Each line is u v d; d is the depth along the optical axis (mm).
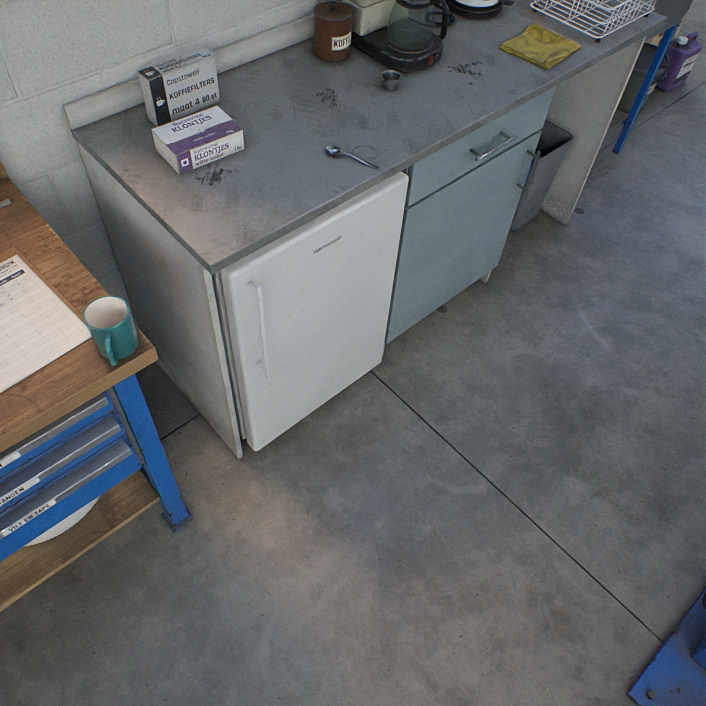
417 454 2059
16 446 1153
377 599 1775
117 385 1294
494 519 1935
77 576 1776
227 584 1782
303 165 1502
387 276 1851
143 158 1491
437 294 2228
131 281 1887
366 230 1617
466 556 1861
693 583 1843
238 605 1749
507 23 1980
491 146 1827
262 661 1666
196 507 1915
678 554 1894
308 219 1418
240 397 1791
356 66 1784
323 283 1635
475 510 1950
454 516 1935
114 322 1222
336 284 1682
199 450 2032
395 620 1744
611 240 2729
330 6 1741
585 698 1647
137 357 1205
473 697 1637
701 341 2405
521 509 1959
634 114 2940
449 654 1697
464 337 2365
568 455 2081
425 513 1937
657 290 2559
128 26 1507
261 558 1831
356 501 1950
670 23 2531
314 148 1545
